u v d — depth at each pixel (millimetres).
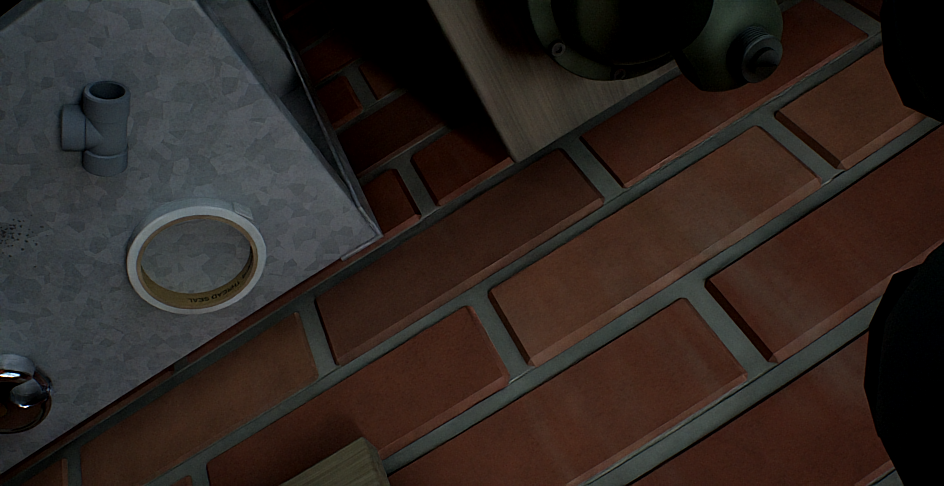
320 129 708
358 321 567
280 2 938
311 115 728
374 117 713
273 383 564
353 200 578
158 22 432
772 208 487
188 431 567
